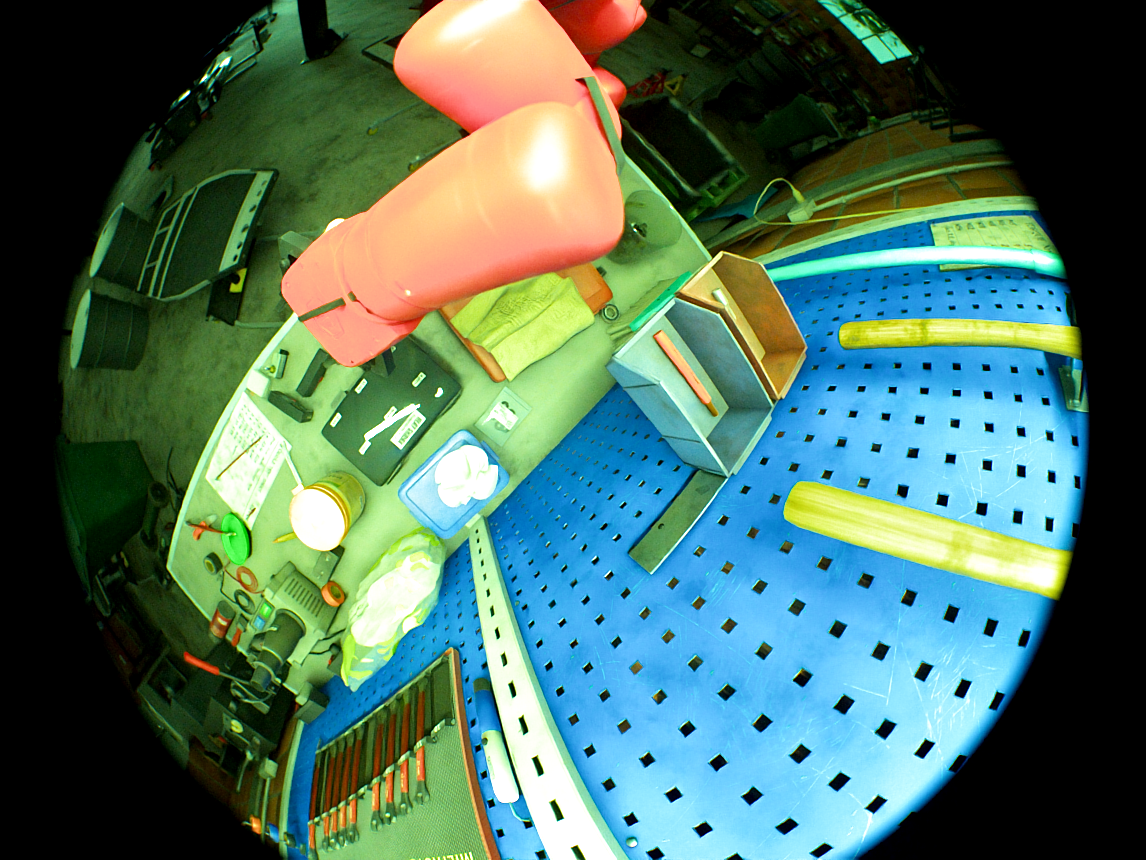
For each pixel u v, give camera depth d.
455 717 0.265
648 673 0.202
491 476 0.554
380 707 0.334
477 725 0.243
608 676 0.222
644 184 0.803
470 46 0.054
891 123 1.002
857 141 1.409
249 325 1.029
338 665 0.542
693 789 0.097
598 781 0.135
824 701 0.096
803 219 0.840
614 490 0.454
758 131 2.019
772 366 0.368
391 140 1.201
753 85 1.568
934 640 0.062
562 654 0.275
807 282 0.461
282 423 0.552
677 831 0.070
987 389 0.097
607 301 0.737
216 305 0.869
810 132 1.564
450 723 0.254
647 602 0.264
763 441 0.308
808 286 0.449
